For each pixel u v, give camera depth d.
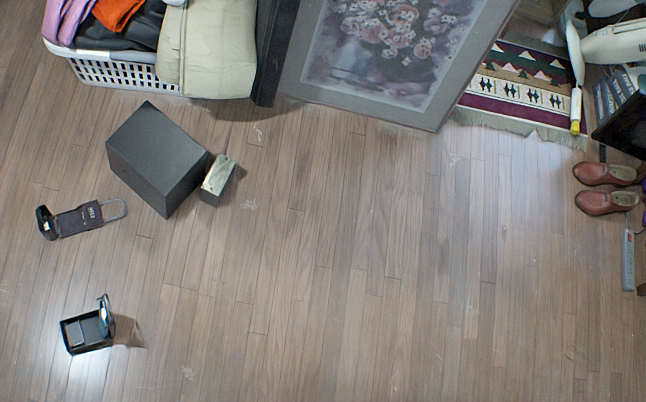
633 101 2.122
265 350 1.883
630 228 2.321
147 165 1.816
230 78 1.847
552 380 2.031
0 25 2.084
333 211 2.090
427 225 2.142
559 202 2.294
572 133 2.406
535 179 2.306
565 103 2.467
